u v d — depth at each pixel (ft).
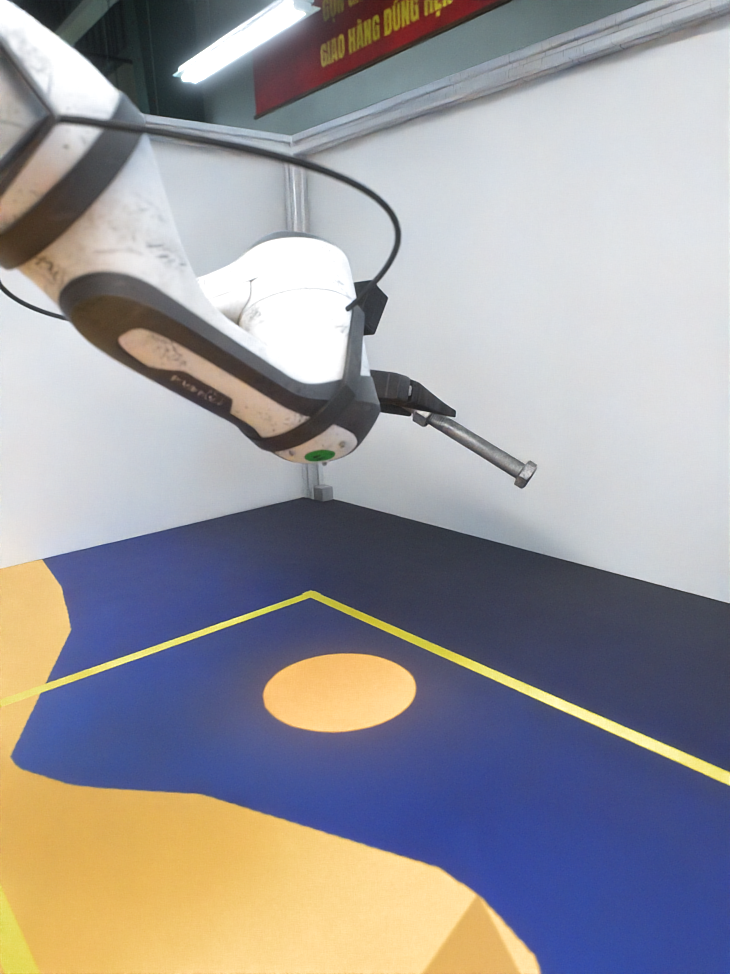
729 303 2.531
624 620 2.620
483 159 3.220
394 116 3.451
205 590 3.098
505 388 3.358
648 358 2.797
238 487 4.312
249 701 2.177
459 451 3.655
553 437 3.202
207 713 2.121
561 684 2.195
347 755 1.887
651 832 1.562
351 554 3.483
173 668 2.408
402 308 3.783
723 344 2.571
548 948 1.289
